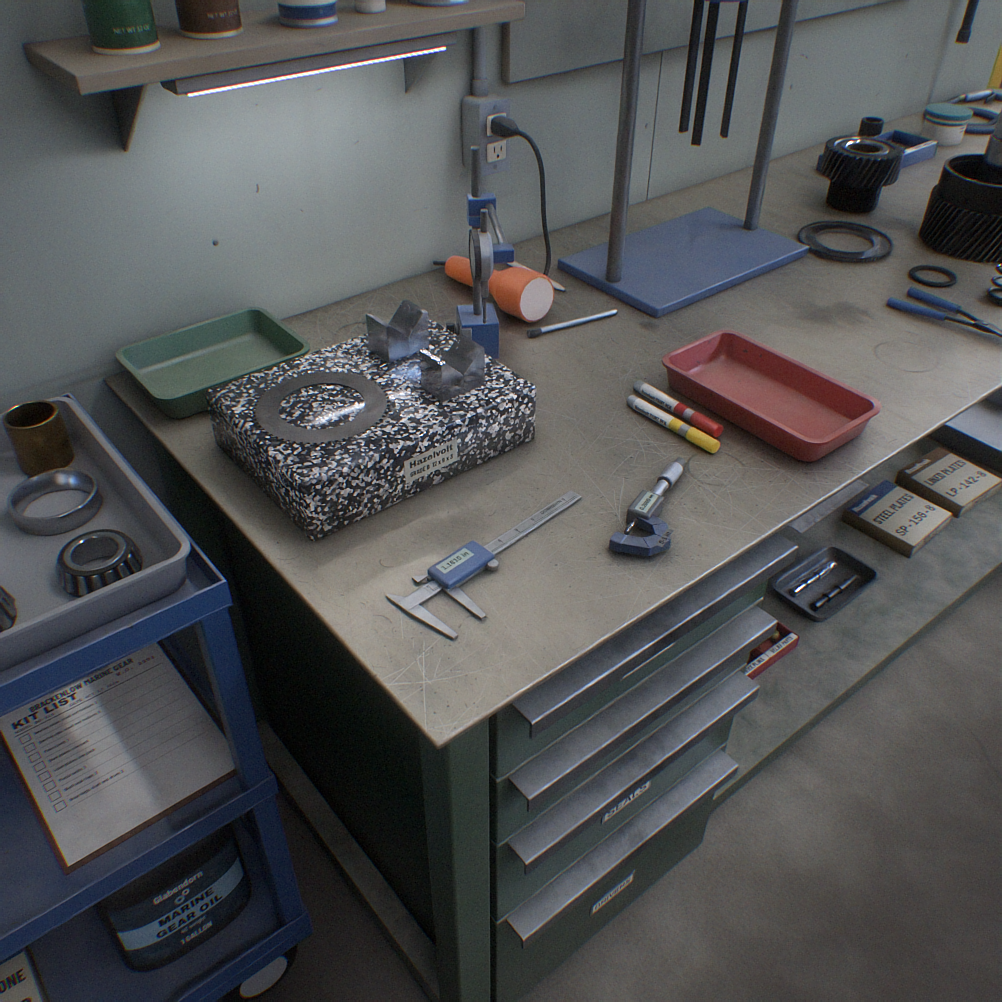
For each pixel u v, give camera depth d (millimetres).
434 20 1100
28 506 1039
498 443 1079
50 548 985
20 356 1145
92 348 1198
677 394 1202
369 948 1500
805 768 1774
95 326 1186
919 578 1926
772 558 1056
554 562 950
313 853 1628
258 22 1070
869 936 1522
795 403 1182
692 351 1223
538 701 893
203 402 1148
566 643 863
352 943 1506
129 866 1025
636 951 1500
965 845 1651
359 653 852
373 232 1384
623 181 1322
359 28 1051
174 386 1201
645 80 1582
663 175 1729
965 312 1356
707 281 1425
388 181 1357
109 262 1157
